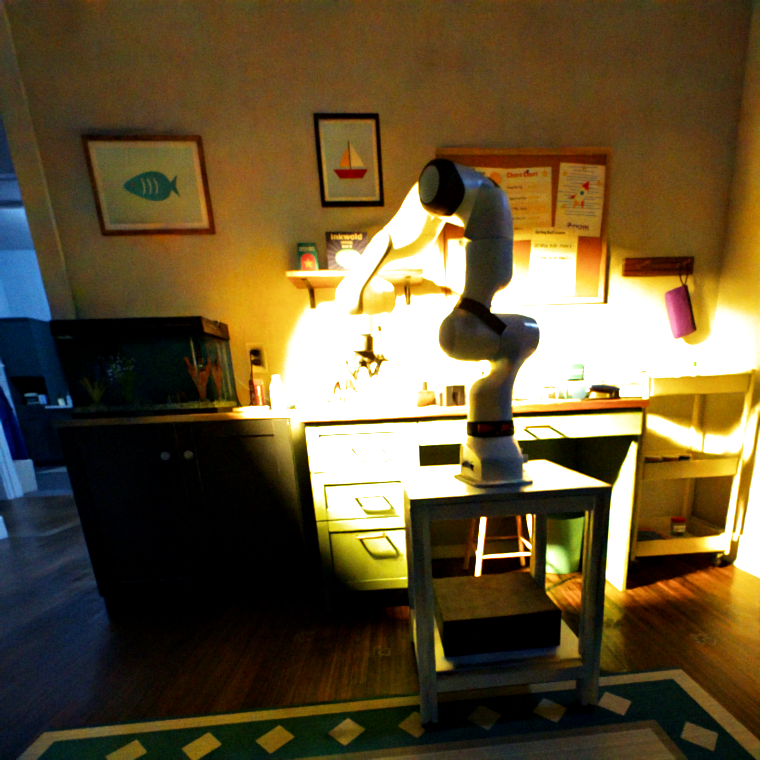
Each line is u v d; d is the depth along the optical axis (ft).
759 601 5.348
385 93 5.560
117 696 4.078
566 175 5.922
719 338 6.548
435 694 3.407
